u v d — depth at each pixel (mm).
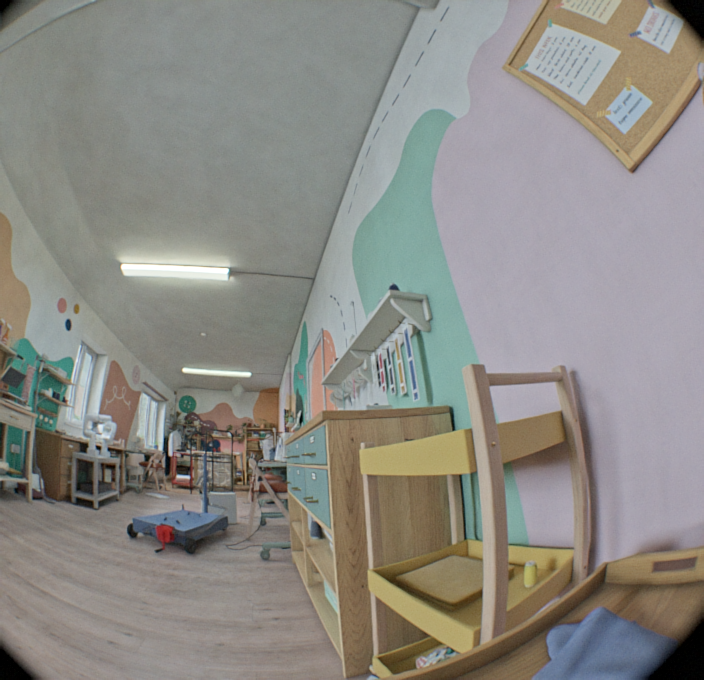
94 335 3371
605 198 370
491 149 702
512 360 657
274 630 667
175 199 2287
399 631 501
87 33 566
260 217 2677
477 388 354
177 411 7659
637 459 280
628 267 341
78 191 1826
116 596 582
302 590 1075
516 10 382
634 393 319
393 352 1347
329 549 1033
